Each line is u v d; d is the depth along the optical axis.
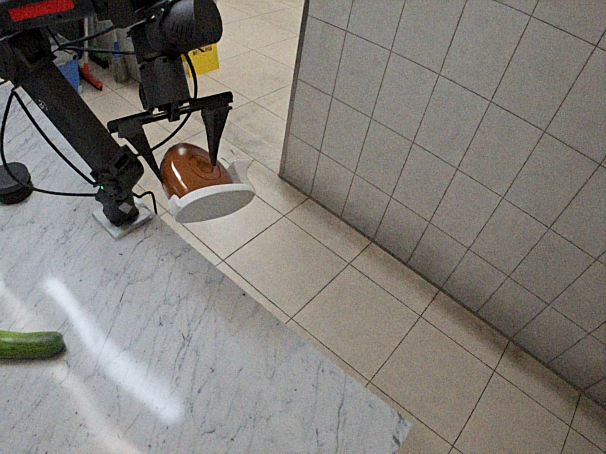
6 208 0.747
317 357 0.632
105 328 0.614
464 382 1.506
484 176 1.383
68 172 0.838
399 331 1.640
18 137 0.900
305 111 1.818
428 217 1.658
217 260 1.772
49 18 0.460
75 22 2.637
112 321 0.624
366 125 1.632
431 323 1.682
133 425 0.520
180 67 0.483
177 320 0.644
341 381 0.608
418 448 1.314
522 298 1.519
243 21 3.673
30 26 0.476
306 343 0.647
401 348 1.587
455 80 1.271
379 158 1.677
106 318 0.626
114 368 0.572
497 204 1.401
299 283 1.746
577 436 1.377
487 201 1.425
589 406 1.469
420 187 1.609
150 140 2.273
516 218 1.373
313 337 1.579
